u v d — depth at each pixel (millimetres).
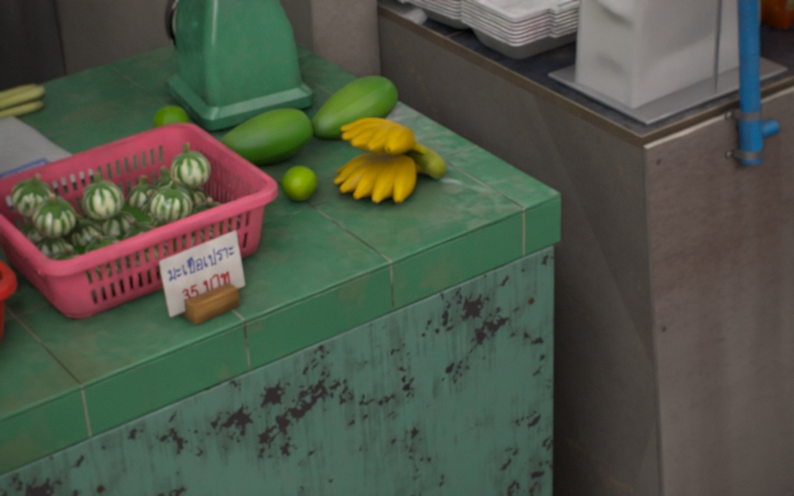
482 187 2068
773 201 2274
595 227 2252
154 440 1821
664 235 2169
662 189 2142
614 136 2151
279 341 1872
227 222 1891
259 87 2244
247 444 1905
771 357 2371
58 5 3329
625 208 2182
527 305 2091
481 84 2369
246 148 2112
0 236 1923
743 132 2171
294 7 2505
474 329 2051
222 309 1838
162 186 2022
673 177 2147
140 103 2331
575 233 2296
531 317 2105
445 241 1963
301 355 1898
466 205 2030
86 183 2014
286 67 2252
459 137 2192
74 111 2318
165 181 2023
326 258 1936
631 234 2190
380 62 2585
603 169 2194
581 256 2303
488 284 2033
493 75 2337
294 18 2517
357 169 2059
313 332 1897
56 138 2246
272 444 1929
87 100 2348
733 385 2341
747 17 2101
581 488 2504
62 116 2306
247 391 1872
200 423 1850
